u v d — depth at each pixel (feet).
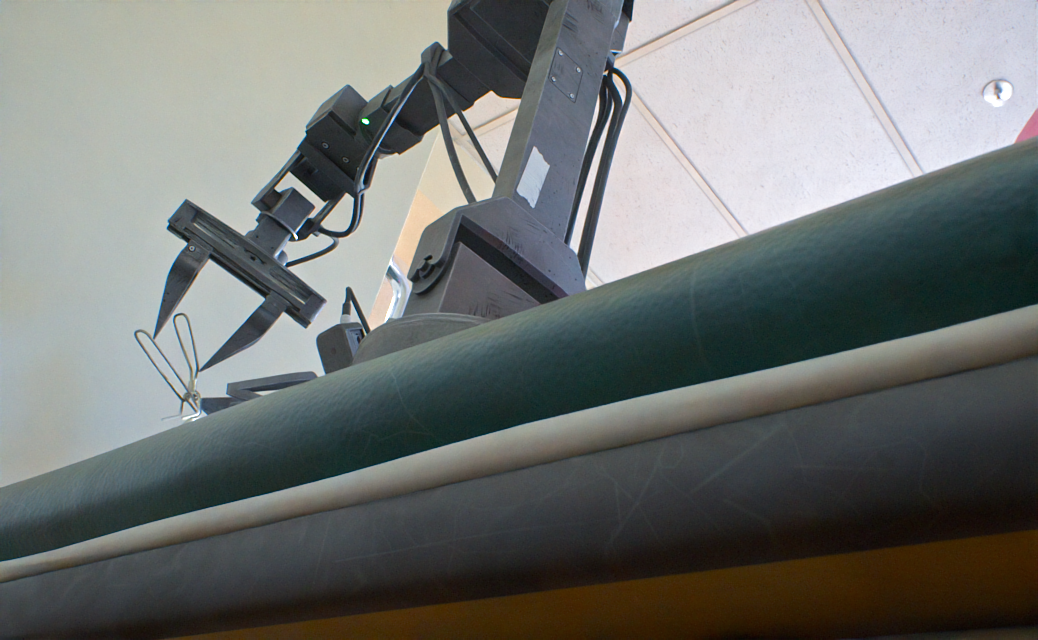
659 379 0.711
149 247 3.825
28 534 1.246
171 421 3.717
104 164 3.765
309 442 0.930
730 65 9.946
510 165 1.871
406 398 0.862
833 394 0.599
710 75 10.086
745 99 10.228
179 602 0.909
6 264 3.389
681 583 0.639
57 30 3.751
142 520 1.098
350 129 2.860
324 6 4.895
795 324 0.648
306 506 0.882
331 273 4.504
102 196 3.726
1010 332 0.539
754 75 9.981
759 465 0.590
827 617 0.634
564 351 0.764
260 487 0.974
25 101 3.585
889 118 10.052
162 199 3.922
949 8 9.005
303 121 4.600
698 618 0.675
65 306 3.512
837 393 0.597
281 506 0.900
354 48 4.987
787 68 9.840
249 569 0.868
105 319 3.615
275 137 4.447
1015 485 0.487
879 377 0.581
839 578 0.590
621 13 2.400
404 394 0.866
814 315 0.640
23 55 3.622
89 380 3.513
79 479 1.204
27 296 3.417
